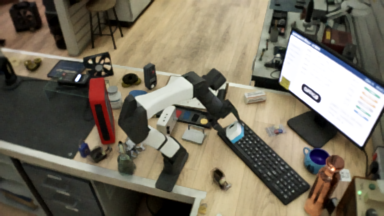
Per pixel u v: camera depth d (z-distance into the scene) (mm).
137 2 3685
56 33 3471
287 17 2178
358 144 1271
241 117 1542
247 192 1247
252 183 1277
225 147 1410
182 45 3476
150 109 996
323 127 1477
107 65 1836
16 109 1567
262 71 1735
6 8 4232
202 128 1432
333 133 1450
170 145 1174
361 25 1931
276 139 1443
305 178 1292
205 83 1095
